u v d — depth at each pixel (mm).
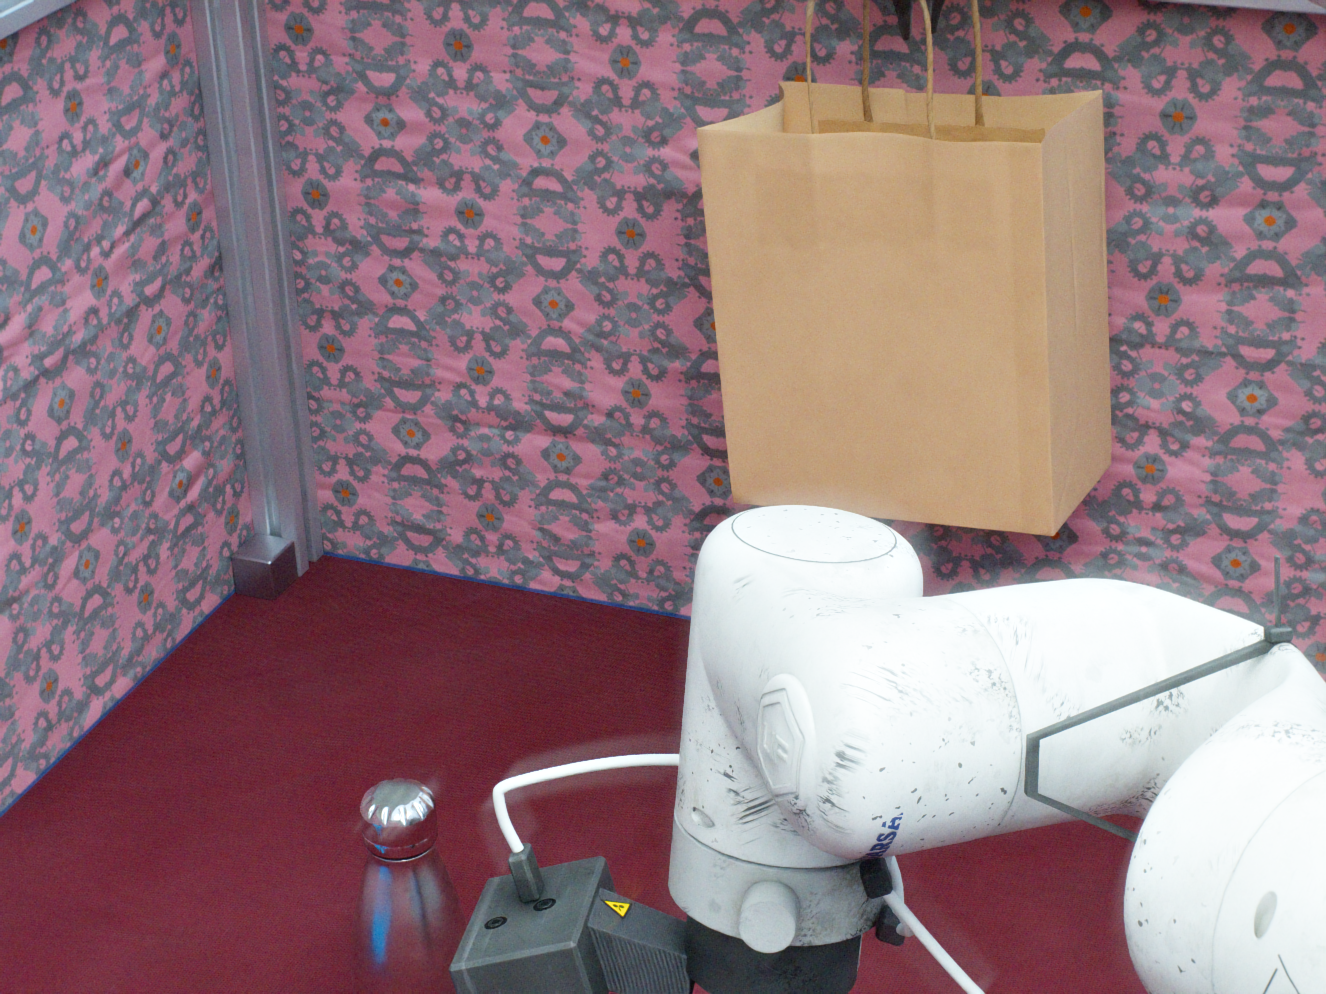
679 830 830
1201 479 1715
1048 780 736
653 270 1798
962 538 1806
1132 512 1746
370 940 1386
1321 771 594
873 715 705
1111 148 1629
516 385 1888
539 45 1747
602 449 1886
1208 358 1672
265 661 1893
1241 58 1570
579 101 1756
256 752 1785
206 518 1925
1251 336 1653
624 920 860
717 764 805
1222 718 730
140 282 1786
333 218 1879
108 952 1590
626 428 1869
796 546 790
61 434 1721
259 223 1857
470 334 1882
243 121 1820
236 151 1846
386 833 1355
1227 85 1581
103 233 1732
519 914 863
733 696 774
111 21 1702
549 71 1754
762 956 825
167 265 1816
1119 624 754
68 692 1780
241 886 1646
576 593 1959
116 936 1604
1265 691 706
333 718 1821
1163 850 606
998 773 724
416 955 1383
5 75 1599
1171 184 1625
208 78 1814
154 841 1693
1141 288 1666
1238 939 581
